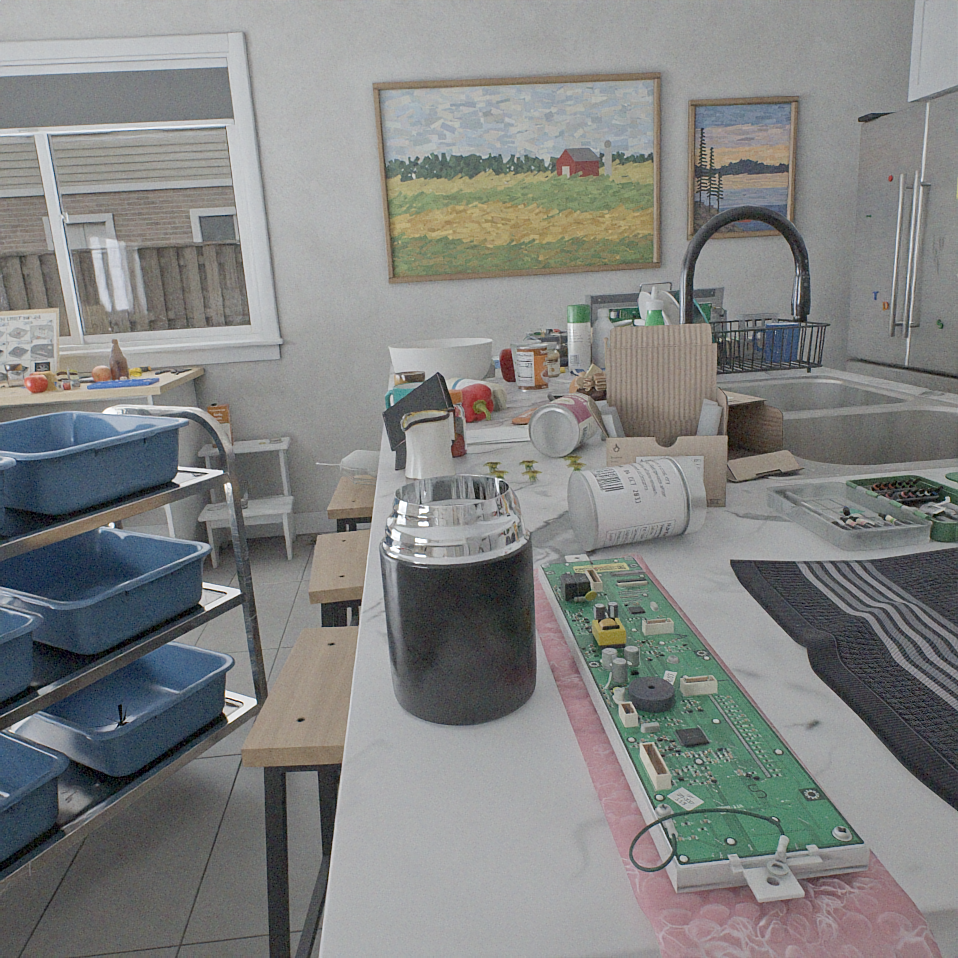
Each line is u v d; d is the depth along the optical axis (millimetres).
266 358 3588
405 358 1826
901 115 3063
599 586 617
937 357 2970
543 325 3687
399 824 398
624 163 3529
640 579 628
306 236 3485
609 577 645
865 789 403
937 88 3159
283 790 966
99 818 1549
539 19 3355
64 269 3521
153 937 1460
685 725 432
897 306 3187
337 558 1554
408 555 461
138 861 1661
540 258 3598
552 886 352
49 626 1578
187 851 1683
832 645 534
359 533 1702
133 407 1901
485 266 3583
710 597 647
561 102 3438
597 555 758
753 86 3509
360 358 3643
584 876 356
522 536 480
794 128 3547
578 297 3670
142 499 1587
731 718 436
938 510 767
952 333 2877
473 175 3479
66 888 1595
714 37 3442
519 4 3333
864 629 555
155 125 3326
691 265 1302
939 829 372
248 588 1872
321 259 3516
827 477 979
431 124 3409
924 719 454
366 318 3600
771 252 3706
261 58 3289
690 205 3589
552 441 1170
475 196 3502
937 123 2865
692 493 748
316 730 955
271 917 989
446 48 3348
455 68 3372
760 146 3568
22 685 1428
